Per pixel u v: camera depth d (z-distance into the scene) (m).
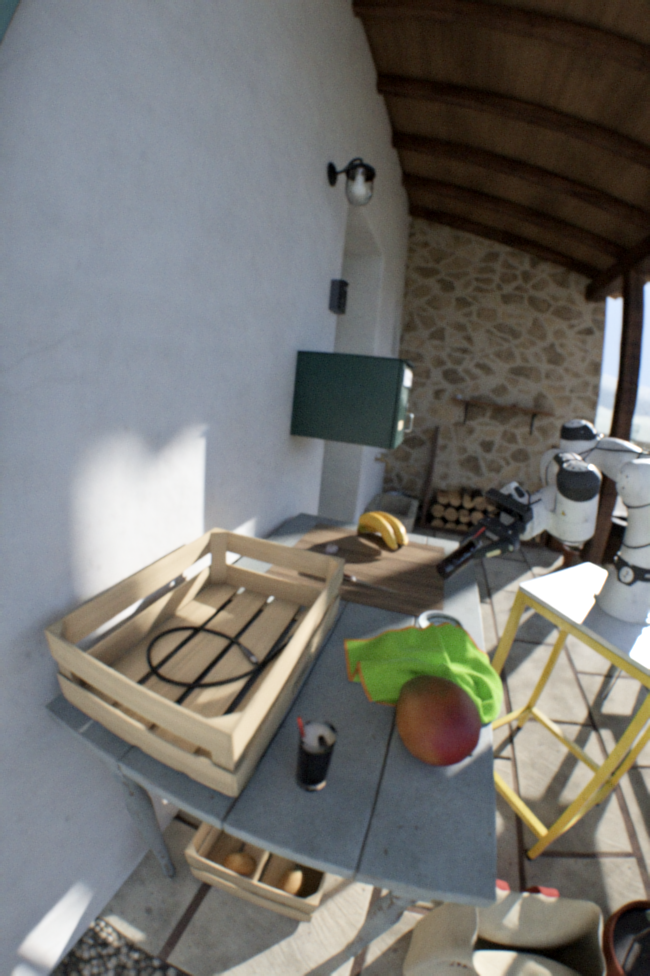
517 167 1.798
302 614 0.711
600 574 0.929
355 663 0.592
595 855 0.576
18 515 0.372
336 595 0.706
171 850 0.636
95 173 0.361
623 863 0.520
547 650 1.635
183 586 0.673
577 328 2.923
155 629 0.610
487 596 2.214
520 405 3.243
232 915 0.495
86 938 0.350
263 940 0.444
